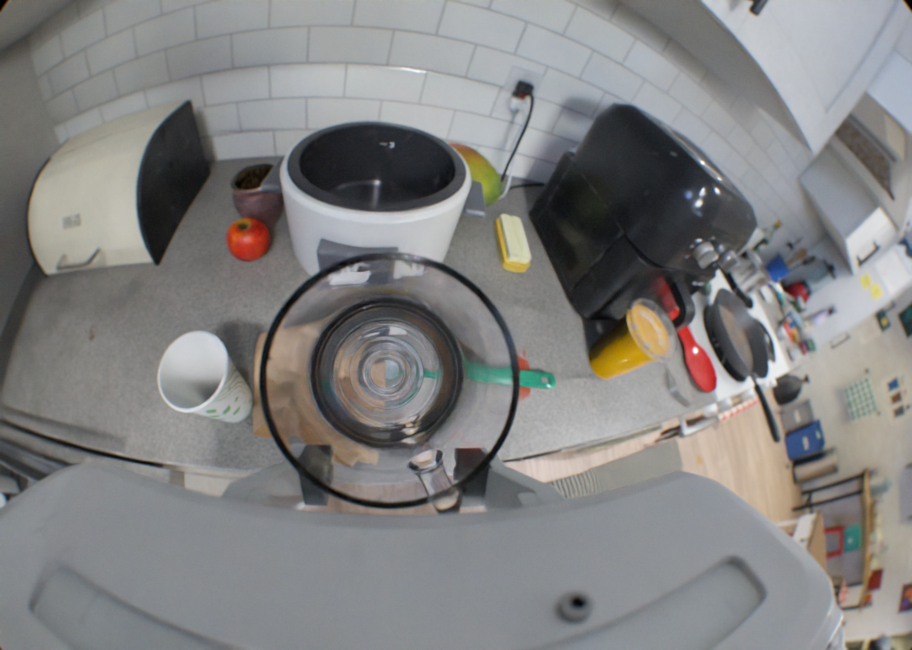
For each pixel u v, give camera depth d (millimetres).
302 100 437
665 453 1461
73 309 251
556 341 470
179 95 321
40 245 192
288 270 407
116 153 229
